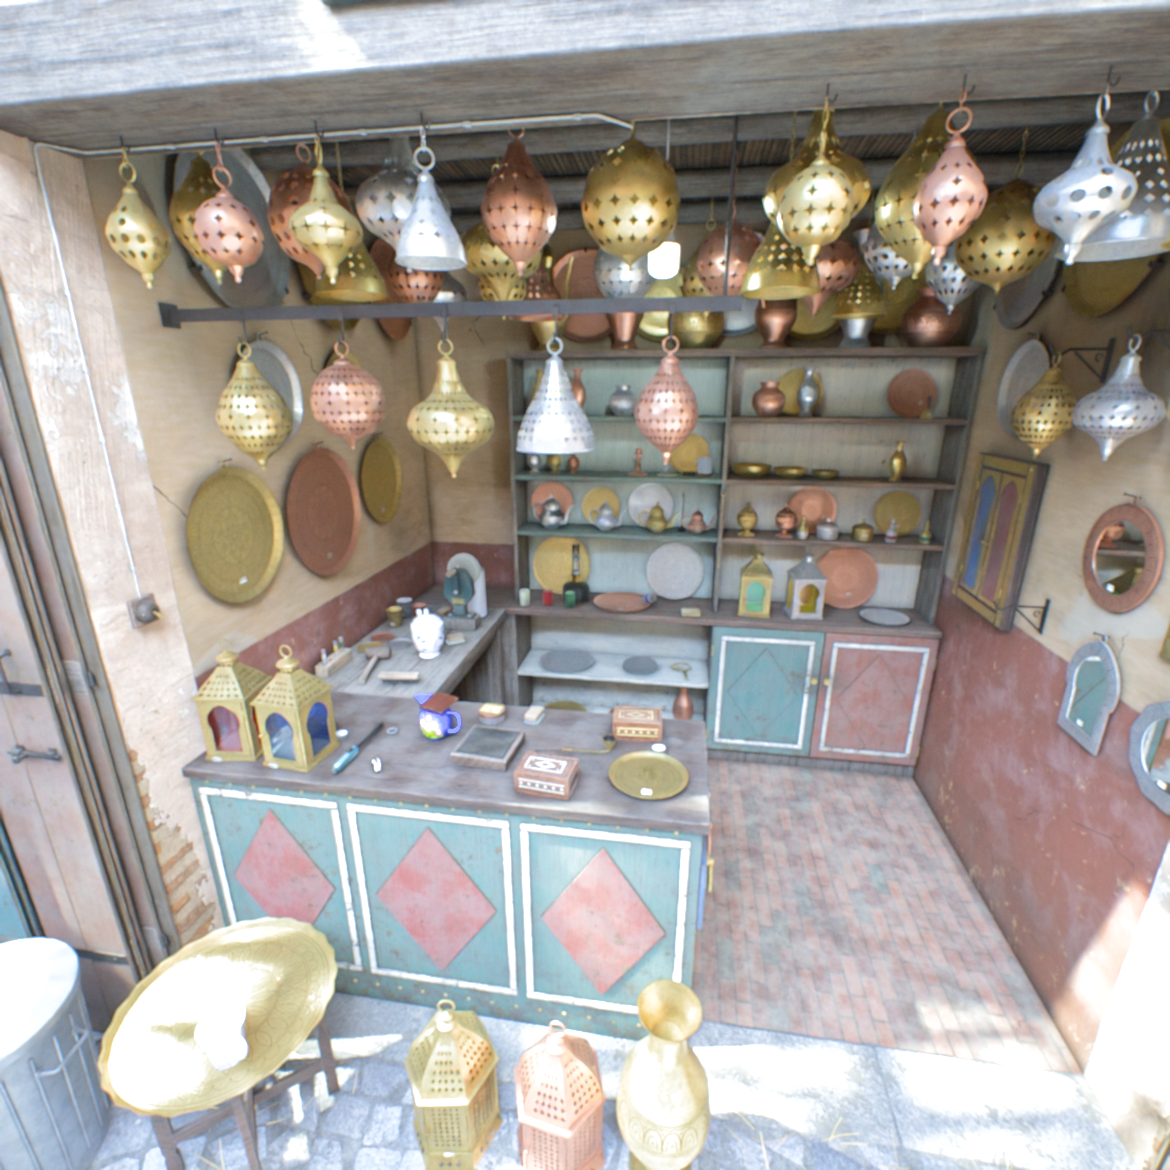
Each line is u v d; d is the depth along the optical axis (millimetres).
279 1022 1410
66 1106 1427
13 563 1351
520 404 3023
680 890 1603
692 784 1666
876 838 2639
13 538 1338
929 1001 1925
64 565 1407
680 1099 1332
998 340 2411
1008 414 2294
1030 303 2178
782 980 1997
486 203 1371
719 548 2916
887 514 2959
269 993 1479
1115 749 1660
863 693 2932
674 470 3078
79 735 1512
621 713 1903
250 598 1954
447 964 1827
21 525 1371
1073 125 1770
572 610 3063
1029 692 2081
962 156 1017
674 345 2906
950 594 2731
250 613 1991
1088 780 1761
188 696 1758
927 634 2796
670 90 1063
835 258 2011
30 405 1292
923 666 2843
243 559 1936
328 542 2399
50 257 1318
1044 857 1948
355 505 2574
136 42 1037
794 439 2943
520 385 3006
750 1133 1582
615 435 3071
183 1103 1245
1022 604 2151
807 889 2366
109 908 1625
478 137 1779
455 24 957
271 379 2022
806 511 3015
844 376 2823
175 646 1704
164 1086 1276
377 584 2822
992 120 1588
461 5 948
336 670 2380
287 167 1911
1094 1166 1506
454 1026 1471
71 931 1681
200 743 1813
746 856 2537
